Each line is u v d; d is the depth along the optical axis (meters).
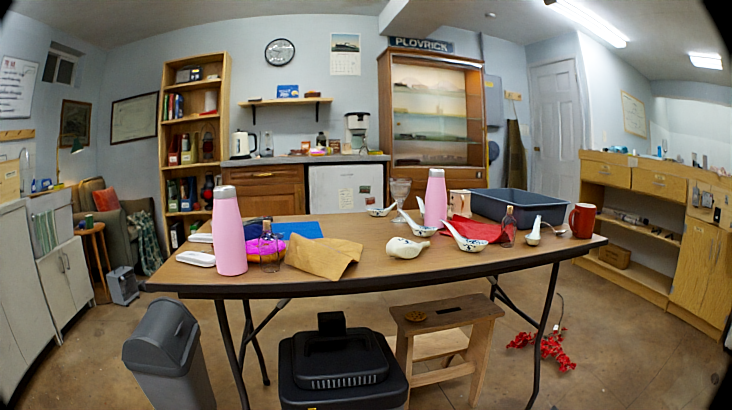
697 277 0.896
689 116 2.141
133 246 2.193
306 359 0.801
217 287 0.559
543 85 2.932
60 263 1.210
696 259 0.934
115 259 1.998
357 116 2.636
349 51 2.777
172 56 2.444
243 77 2.649
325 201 2.405
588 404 0.829
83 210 1.952
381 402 0.721
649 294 1.464
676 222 1.430
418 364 1.402
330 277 0.600
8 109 0.742
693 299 0.898
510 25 2.548
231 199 0.589
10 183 0.691
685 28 0.709
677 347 0.796
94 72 2.069
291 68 2.719
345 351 0.845
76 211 1.904
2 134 0.727
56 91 1.441
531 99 3.179
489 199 1.046
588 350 1.215
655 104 2.586
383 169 2.571
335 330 0.924
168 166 2.418
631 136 2.493
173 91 2.436
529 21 2.315
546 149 3.076
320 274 0.613
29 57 0.823
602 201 2.436
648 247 1.798
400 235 0.895
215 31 2.489
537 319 1.665
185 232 2.780
